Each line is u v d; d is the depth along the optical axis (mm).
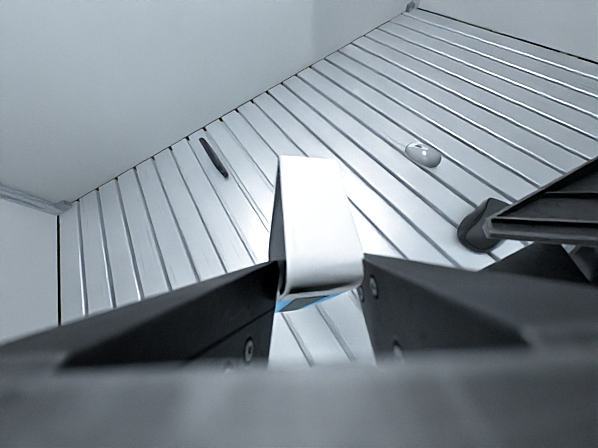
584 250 132
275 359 277
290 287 73
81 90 357
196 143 504
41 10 280
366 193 366
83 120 388
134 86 393
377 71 516
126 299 351
